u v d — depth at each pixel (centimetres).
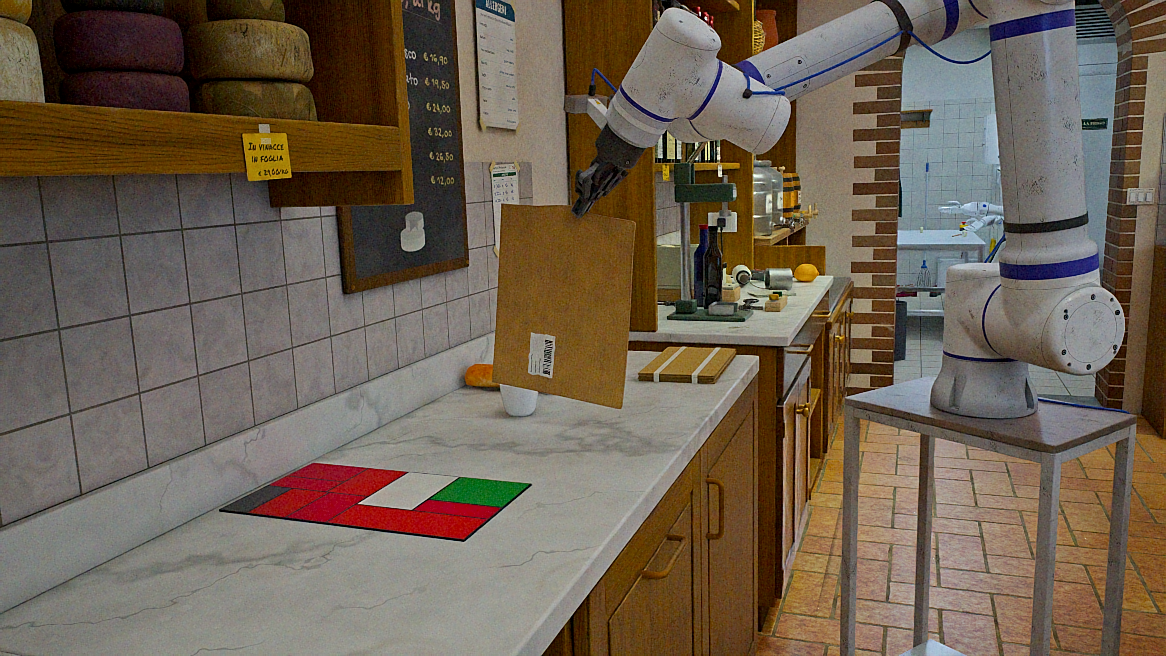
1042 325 153.5
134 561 111.2
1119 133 471.7
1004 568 301.8
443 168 187.0
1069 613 270.5
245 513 125.7
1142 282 465.1
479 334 208.0
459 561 108.2
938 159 959.9
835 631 264.5
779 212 428.7
